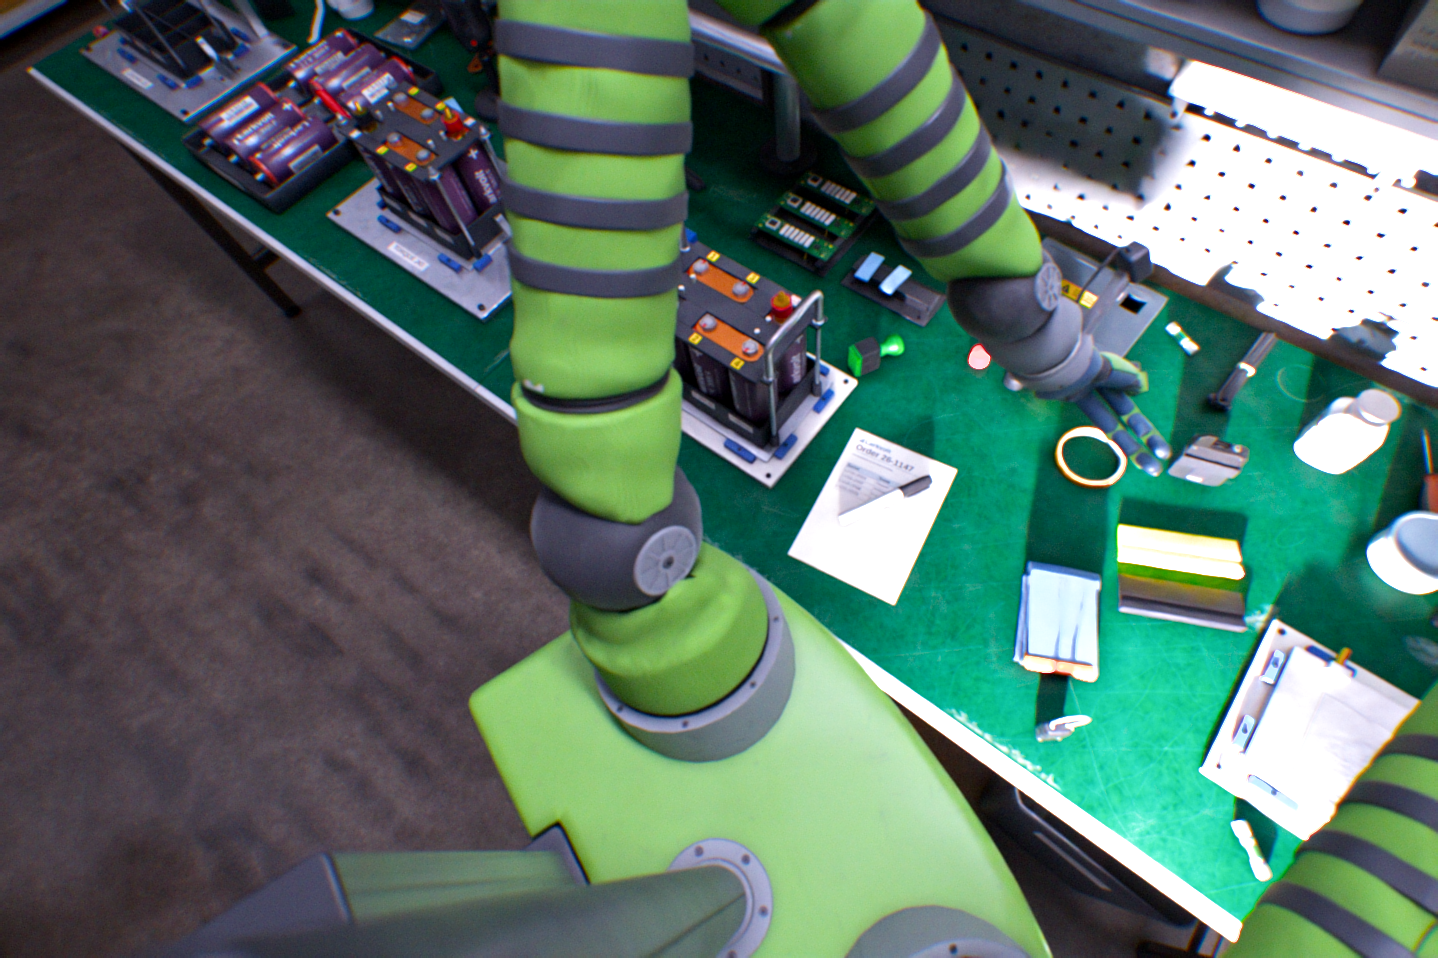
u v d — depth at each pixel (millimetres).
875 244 1182
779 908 569
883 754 614
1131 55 952
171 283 2387
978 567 927
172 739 1716
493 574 1851
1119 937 1420
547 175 366
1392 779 381
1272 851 766
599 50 336
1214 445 896
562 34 332
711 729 583
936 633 892
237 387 2175
